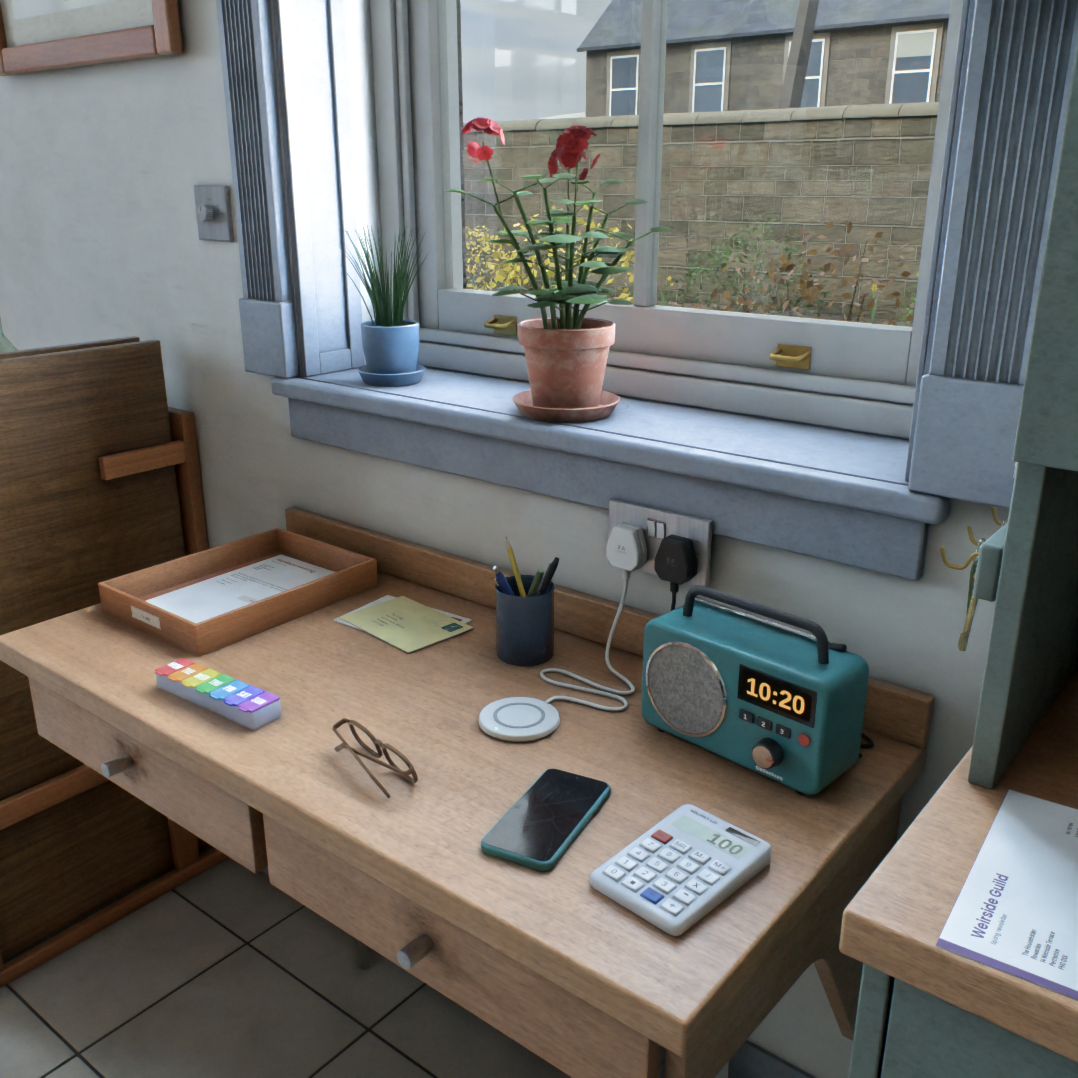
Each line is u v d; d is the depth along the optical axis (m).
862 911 0.670
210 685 1.227
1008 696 0.776
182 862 2.089
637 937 0.857
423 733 1.171
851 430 1.313
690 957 0.835
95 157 1.884
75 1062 1.677
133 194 1.839
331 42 1.577
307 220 1.607
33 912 1.874
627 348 1.529
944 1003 0.669
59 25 1.819
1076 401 0.674
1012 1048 0.646
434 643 1.394
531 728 1.163
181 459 1.895
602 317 1.542
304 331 1.646
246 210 1.624
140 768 1.277
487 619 1.474
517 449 1.400
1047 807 0.780
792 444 1.249
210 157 1.676
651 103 1.408
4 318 2.268
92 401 1.761
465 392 1.553
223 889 2.085
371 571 1.576
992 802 0.787
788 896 0.905
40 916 1.887
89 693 1.271
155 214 1.812
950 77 1.163
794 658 1.046
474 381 1.637
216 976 1.857
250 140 1.571
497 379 1.653
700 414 1.408
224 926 1.983
